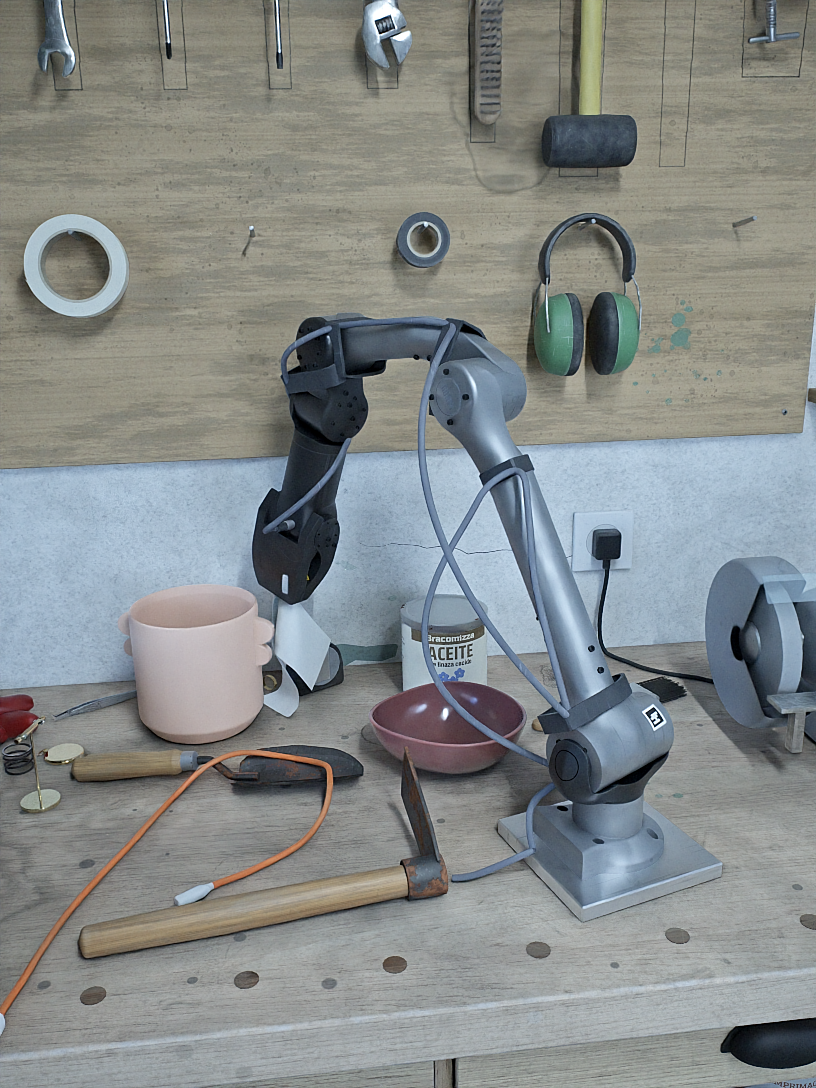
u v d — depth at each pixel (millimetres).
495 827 1009
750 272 1288
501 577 1389
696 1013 807
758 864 942
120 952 837
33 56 1116
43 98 1130
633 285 1274
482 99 1152
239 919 852
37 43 1113
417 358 1004
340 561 1354
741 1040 883
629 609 1427
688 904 889
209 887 911
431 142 1194
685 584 1427
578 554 1382
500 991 792
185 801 1067
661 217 1253
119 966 828
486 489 911
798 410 1351
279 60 1097
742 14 1194
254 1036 760
